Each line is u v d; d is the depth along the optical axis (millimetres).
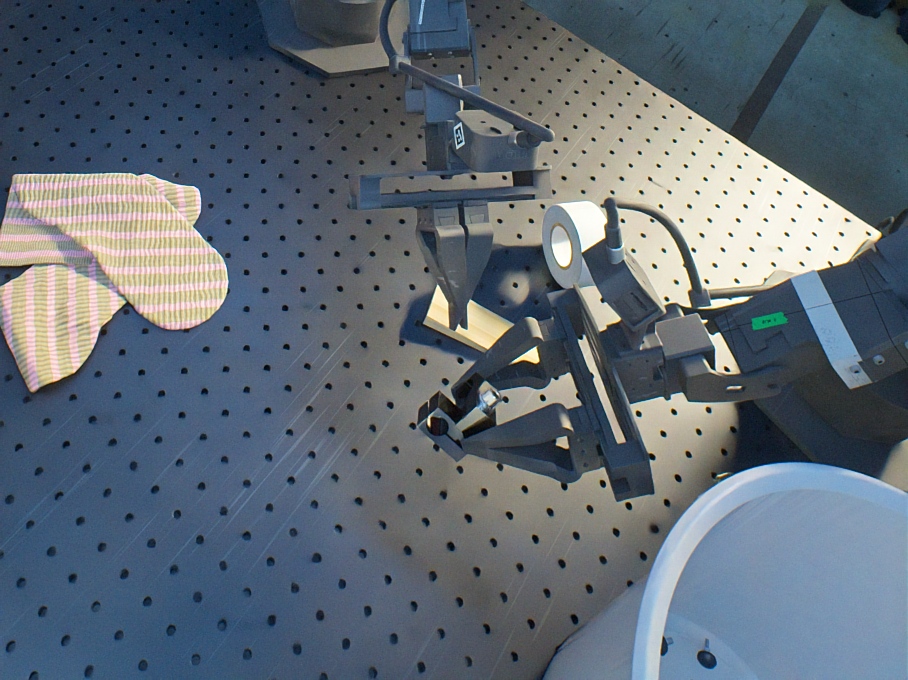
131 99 888
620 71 1054
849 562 510
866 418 725
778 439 747
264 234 802
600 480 698
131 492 629
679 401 756
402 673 580
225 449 661
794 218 932
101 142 843
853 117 2224
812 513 491
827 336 525
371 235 822
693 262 568
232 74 937
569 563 647
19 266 737
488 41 1049
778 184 964
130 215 772
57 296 714
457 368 742
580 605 628
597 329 571
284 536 626
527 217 870
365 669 578
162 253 760
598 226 781
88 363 689
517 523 661
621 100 1016
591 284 786
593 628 532
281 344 729
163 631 573
